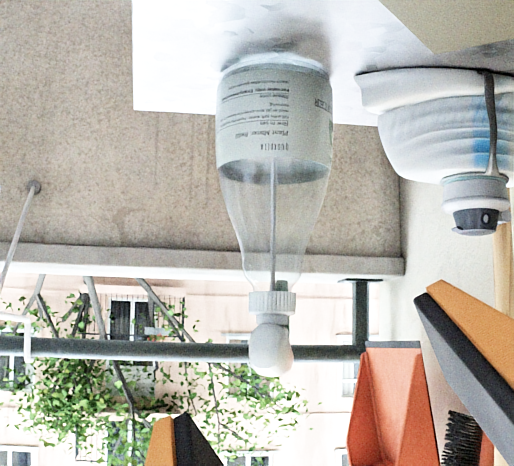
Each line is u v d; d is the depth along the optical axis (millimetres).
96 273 1197
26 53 1140
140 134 1150
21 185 1102
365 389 1093
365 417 1085
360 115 568
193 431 74
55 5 1163
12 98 1123
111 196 1124
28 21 1150
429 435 866
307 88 454
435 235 1052
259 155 444
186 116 1169
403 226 1190
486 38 348
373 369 1077
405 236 1178
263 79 450
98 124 1141
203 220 1144
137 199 1131
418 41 421
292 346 1179
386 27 404
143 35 421
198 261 1109
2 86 1123
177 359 1144
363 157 1211
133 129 1149
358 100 532
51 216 1102
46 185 1109
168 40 428
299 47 437
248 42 431
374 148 1217
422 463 858
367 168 1209
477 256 909
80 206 1113
